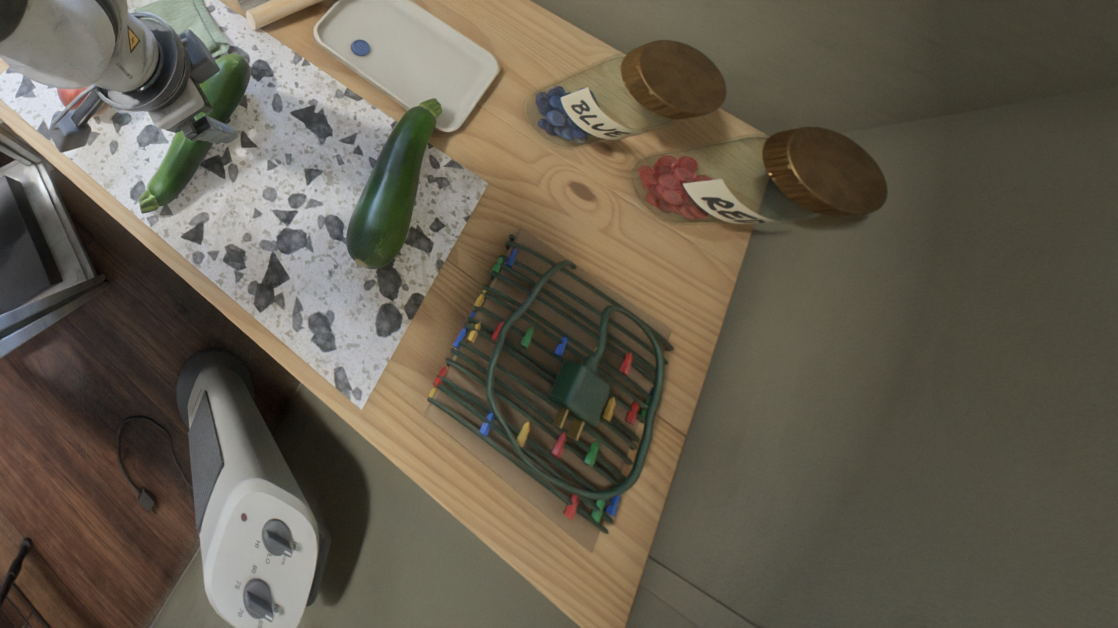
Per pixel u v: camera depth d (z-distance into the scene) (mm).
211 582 456
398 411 357
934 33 329
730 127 452
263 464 538
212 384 847
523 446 320
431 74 465
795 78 406
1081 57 294
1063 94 311
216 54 467
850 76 379
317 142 438
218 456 578
